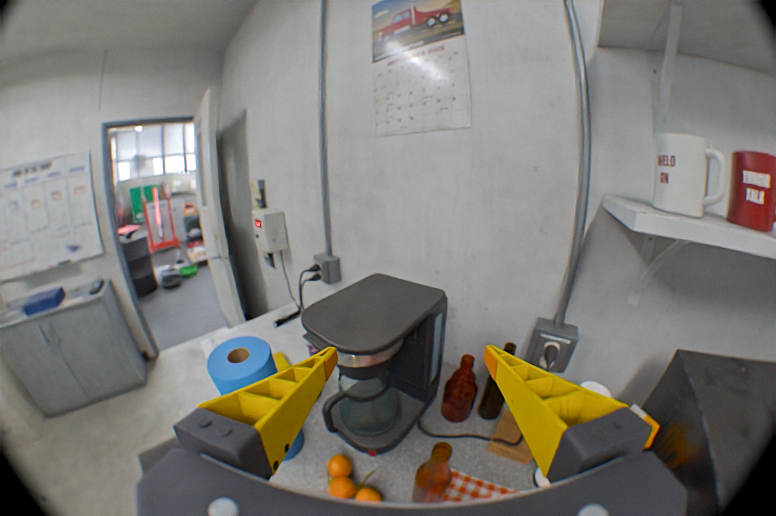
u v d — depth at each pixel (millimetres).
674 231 141
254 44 1153
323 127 821
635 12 144
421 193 627
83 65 688
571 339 381
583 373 406
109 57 846
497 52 413
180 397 1165
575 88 334
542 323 446
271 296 1569
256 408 67
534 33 348
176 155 10869
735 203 99
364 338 328
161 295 2560
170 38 1107
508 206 486
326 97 794
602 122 318
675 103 204
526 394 67
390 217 713
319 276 898
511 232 493
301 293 855
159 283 2905
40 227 655
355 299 443
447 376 606
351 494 273
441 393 548
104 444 526
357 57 664
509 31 379
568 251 414
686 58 154
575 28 276
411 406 474
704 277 207
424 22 493
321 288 1063
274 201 1216
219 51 1570
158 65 1209
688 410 112
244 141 1407
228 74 1547
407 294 454
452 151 546
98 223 1088
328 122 812
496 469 316
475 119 490
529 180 444
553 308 450
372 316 385
